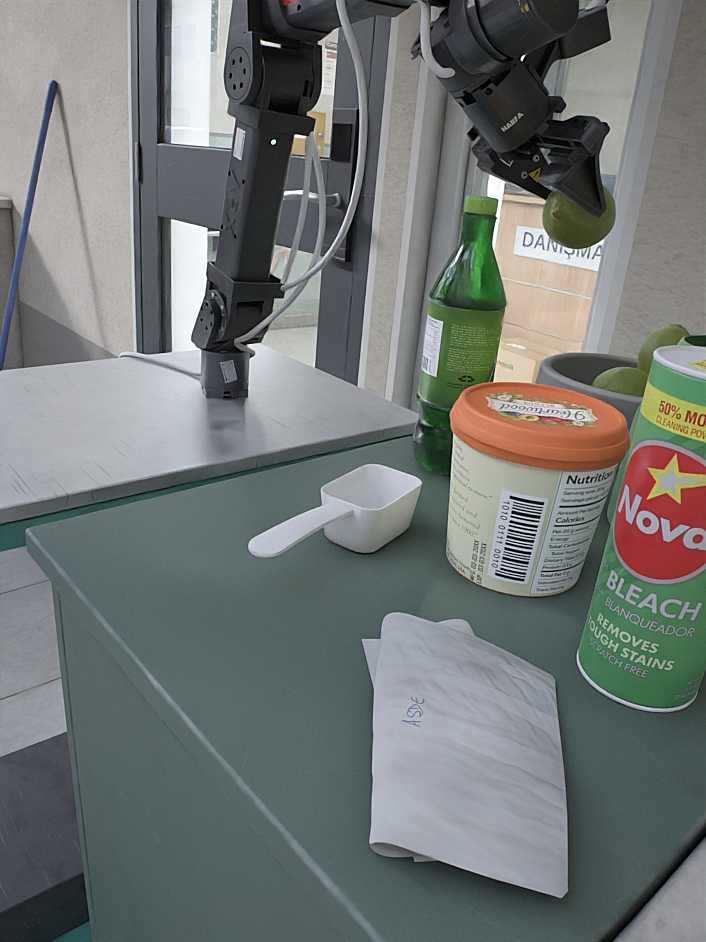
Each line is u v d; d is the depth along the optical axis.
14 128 2.628
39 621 1.778
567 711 0.372
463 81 0.546
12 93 2.579
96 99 2.078
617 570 0.367
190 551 0.485
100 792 0.523
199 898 0.411
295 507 0.558
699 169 0.884
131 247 2.089
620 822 0.308
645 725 0.366
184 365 1.028
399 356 1.363
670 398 0.326
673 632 0.356
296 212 1.496
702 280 0.910
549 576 0.463
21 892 0.875
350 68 1.297
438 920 0.261
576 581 0.489
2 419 0.784
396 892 0.270
